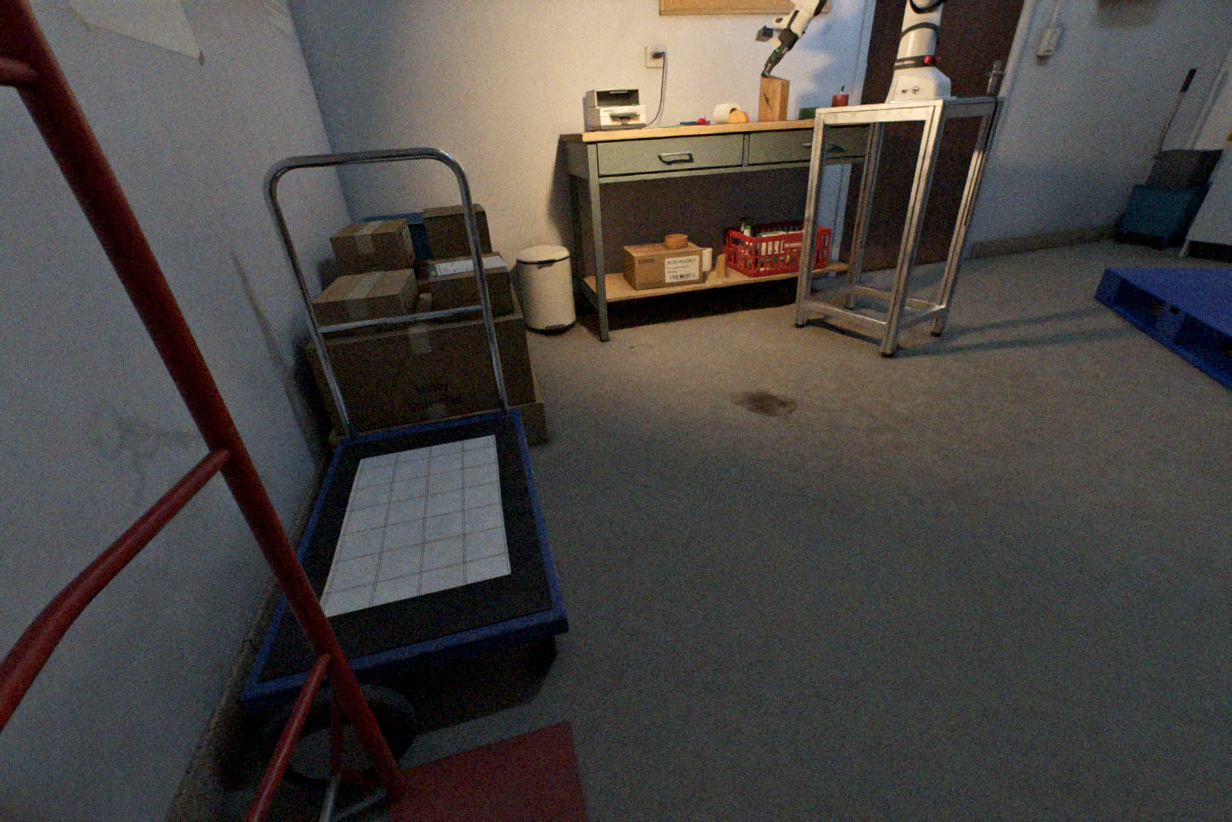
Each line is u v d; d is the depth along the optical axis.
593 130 2.161
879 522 1.196
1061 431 1.482
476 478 1.159
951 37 2.583
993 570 1.052
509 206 2.386
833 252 2.943
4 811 0.479
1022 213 3.197
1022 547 1.103
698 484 1.363
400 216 2.257
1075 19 2.717
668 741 0.793
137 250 0.367
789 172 2.673
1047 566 1.054
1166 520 1.152
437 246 1.675
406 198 2.256
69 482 0.605
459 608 0.840
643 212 2.565
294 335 1.367
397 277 1.482
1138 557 1.063
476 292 1.382
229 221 1.115
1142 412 1.548
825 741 0.781
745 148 2.081
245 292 1.130
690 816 0.705
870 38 2.479
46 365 0.604
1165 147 3.263
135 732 0.636
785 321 2.404
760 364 2.001
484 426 1.365
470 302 1.389
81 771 0.560
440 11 1.996
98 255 0.717
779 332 2.286
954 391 1.727
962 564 1.071
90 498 0.630
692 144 2.013
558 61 2.177
